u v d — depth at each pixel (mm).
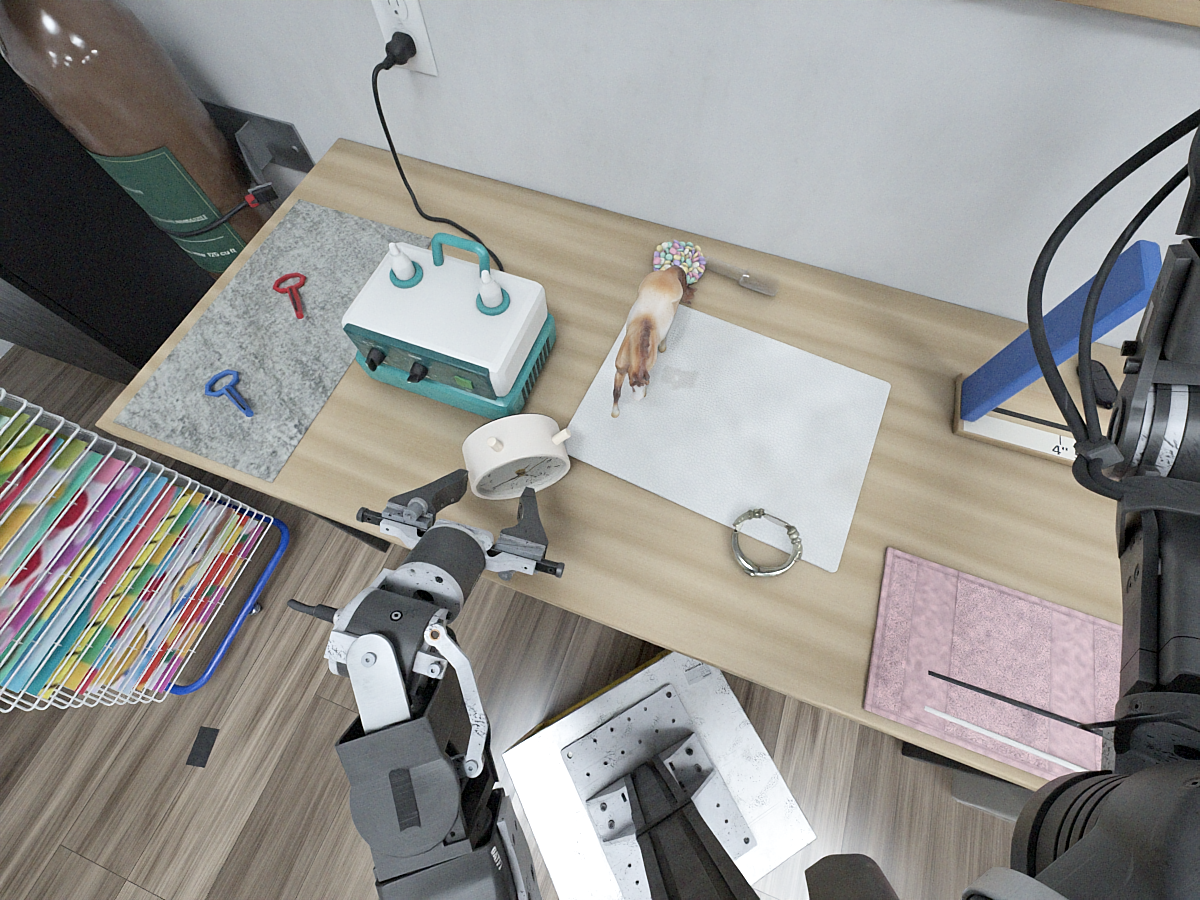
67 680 903
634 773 770
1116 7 417
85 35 650
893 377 677
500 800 342
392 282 582
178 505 993
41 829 1137
